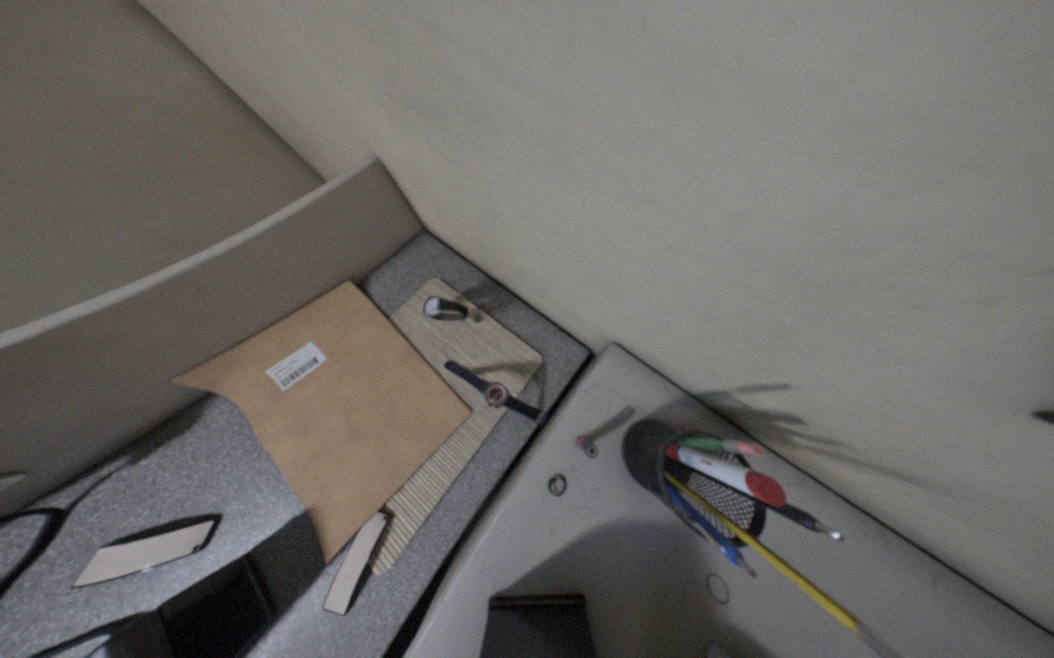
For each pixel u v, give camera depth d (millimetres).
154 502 380
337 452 385
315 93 365
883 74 84
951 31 78
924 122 87
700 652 251
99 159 669
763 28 88
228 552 359
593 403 320
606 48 112
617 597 260
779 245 127
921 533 264
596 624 254
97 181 682
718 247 146
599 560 268
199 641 331
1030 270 101
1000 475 169
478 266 510
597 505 283
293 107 484
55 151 643
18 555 371
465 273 502
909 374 145
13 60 589
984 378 132
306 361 436
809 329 153
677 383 328
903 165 93
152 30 634
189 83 680
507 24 132
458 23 149
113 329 317
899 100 86
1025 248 97
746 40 91
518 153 190
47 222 683
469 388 419
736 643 254
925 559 280
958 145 87
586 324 373
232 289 357
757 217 123
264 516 369
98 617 349
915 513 243
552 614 242
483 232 353
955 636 265
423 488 370
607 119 131
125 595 353
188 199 763
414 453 383
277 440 391
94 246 729
